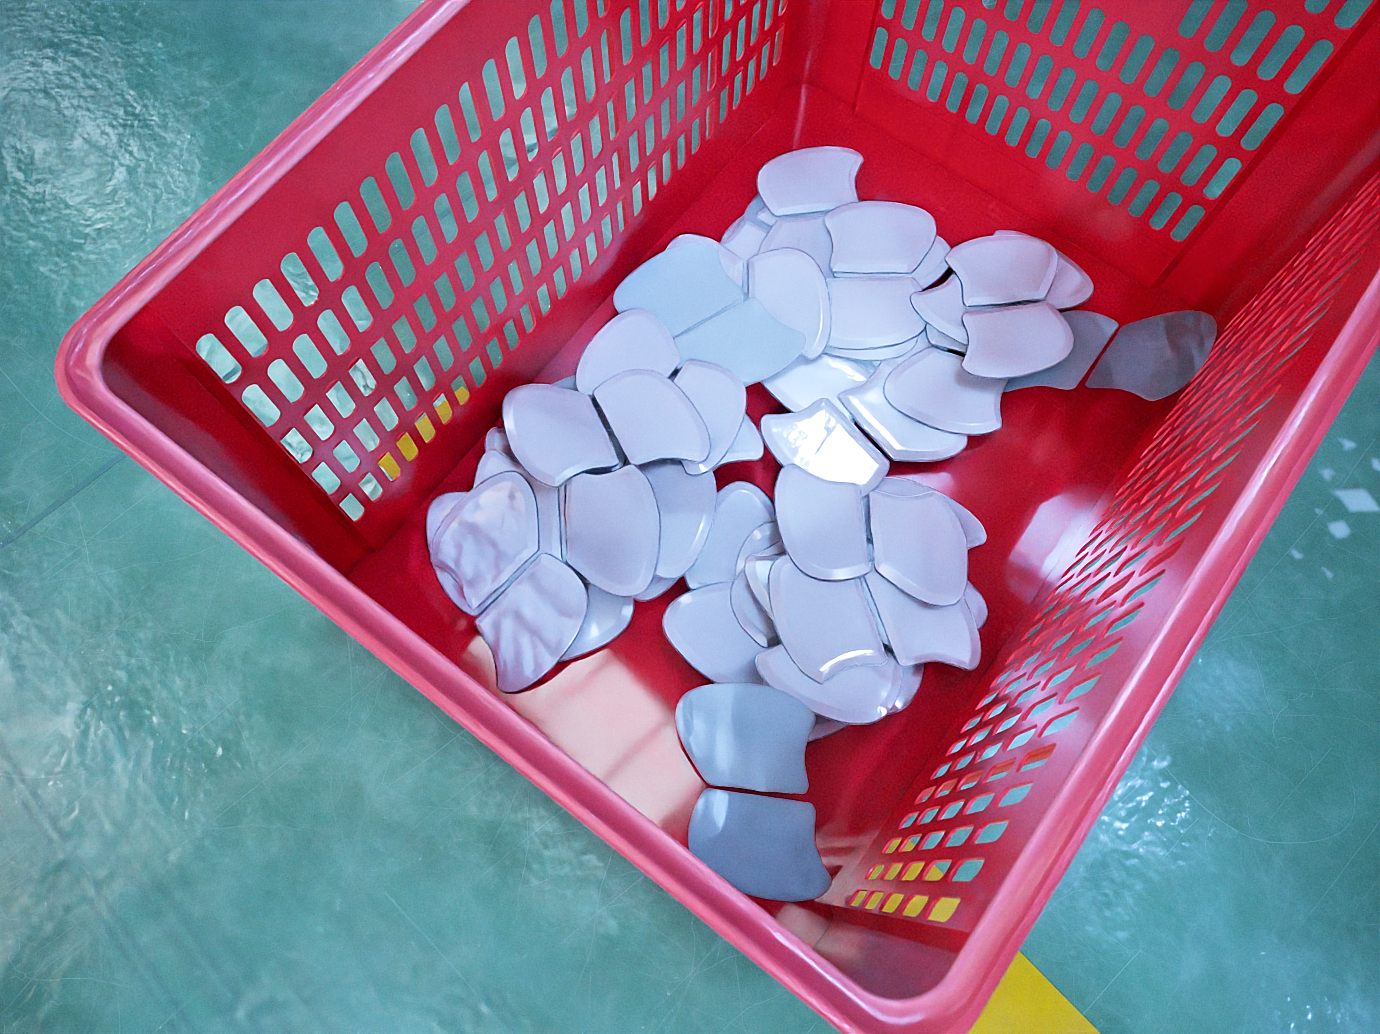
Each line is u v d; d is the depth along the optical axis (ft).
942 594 2.293
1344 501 2.534
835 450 2.466
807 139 2.850
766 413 2.566
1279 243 2.340
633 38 2.021
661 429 2.400
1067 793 1.157
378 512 2.318
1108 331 2.531
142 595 2.456
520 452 2.356
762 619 2.329
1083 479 2.505
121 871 2.244
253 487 1.882
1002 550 2.443
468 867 2.246
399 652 1.212
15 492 2.545
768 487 2.498
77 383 1.332
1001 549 2.444
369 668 2.395
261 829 2.274
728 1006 2.152
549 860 2.251
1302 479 2.553
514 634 2.323
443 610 2.395
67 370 1.337
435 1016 2.146
